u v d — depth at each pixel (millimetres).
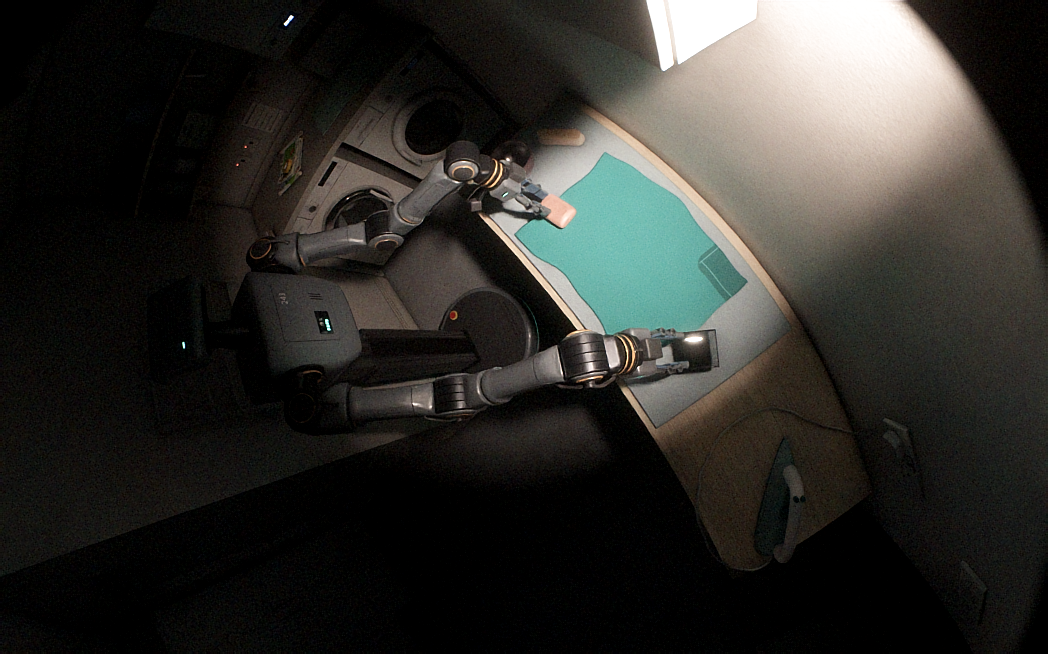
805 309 454
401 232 724
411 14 625
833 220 221
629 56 299
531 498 1917
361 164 1348
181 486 699
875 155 89
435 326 2039
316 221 1468
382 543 2746
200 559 1273
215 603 1512
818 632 950
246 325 591
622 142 604
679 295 634
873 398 330
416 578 2610
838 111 93
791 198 278
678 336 544
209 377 934
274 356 592
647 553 1611
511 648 2241
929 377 156
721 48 151
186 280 431
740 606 1348
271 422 1056
